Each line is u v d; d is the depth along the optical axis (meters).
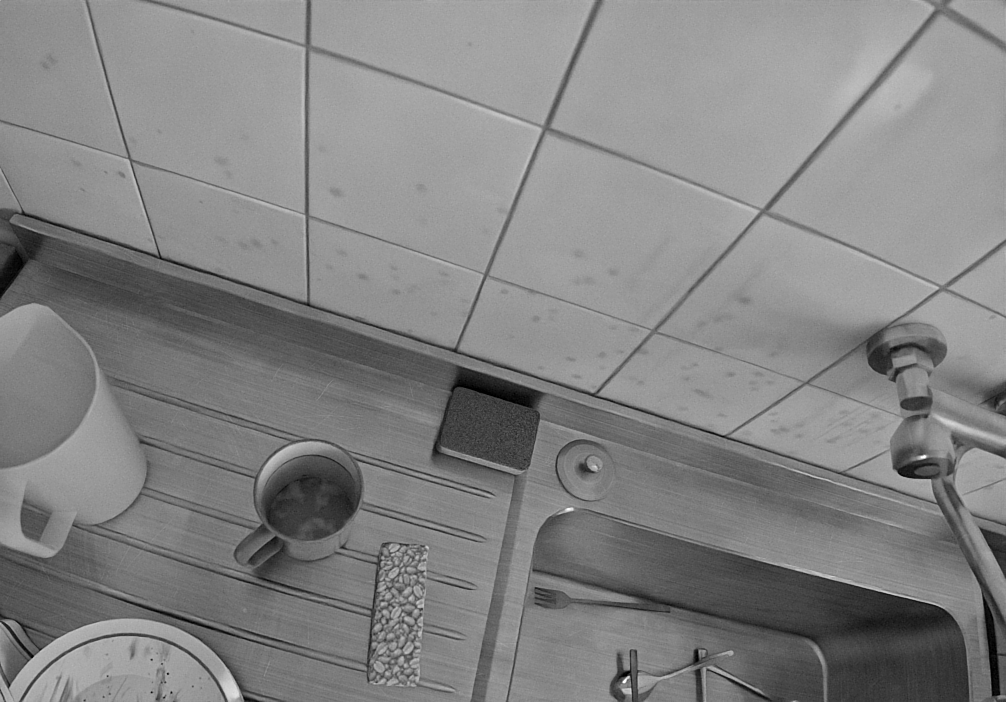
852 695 0.779
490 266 0.485
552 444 0.637
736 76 0.310
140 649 0.445
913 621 0.709
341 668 0.490
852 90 0.300
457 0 0.307
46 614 0.447
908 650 0.721
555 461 0.629
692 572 0.703
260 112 0.395
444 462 0.603
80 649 0.431
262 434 0.570
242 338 0.606
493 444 0.588
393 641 0.496
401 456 0.595
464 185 0.416
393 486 0.578
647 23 0.297
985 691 0.618
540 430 0.642
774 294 0.442
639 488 0.638
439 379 0.618
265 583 0.505
